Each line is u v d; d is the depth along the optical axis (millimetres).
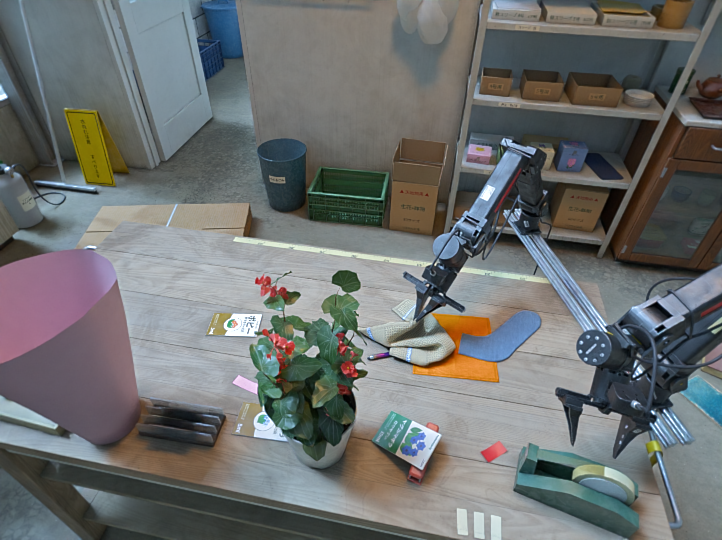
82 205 2905
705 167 2068
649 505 839
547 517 821
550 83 2075
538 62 2334
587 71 2318
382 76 2529
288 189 2762
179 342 1113
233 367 1059
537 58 2323
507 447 920
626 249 2424
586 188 2420
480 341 1122
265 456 899
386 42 2410
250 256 1365
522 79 2195
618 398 720
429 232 2701
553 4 2007
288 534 1334
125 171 3211
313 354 1091
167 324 1156
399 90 2562
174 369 1053
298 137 2873
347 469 882
